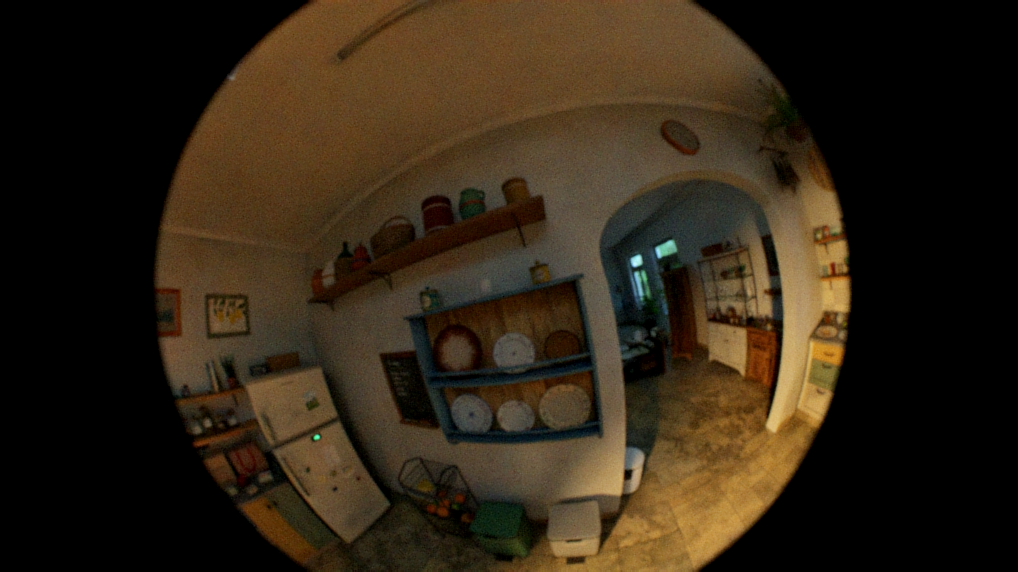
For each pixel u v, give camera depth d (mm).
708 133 581
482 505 807
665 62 355
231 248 642
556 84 704
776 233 467
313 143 597
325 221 1357
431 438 1045
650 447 1214
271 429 466
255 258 935
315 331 1479
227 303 585
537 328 883
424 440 1062
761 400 632
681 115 639
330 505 473
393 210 1166
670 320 2789
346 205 1289
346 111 539
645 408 1880
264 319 980
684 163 677
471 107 823
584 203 849
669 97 617
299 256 1502
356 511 616
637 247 4940
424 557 417
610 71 557
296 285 1430
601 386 799
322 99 387
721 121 509
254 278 918
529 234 917
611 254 6823
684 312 2519
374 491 915
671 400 1746
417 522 806
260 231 894
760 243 979
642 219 3719
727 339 1586
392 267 1036
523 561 424
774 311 834
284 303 1248
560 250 877
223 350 456
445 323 1009
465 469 975
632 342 2807
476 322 963
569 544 413
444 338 991
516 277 928
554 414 813
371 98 542
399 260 959
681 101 602
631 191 783
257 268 958
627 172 785
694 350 2586
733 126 465
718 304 2010
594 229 836
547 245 894
